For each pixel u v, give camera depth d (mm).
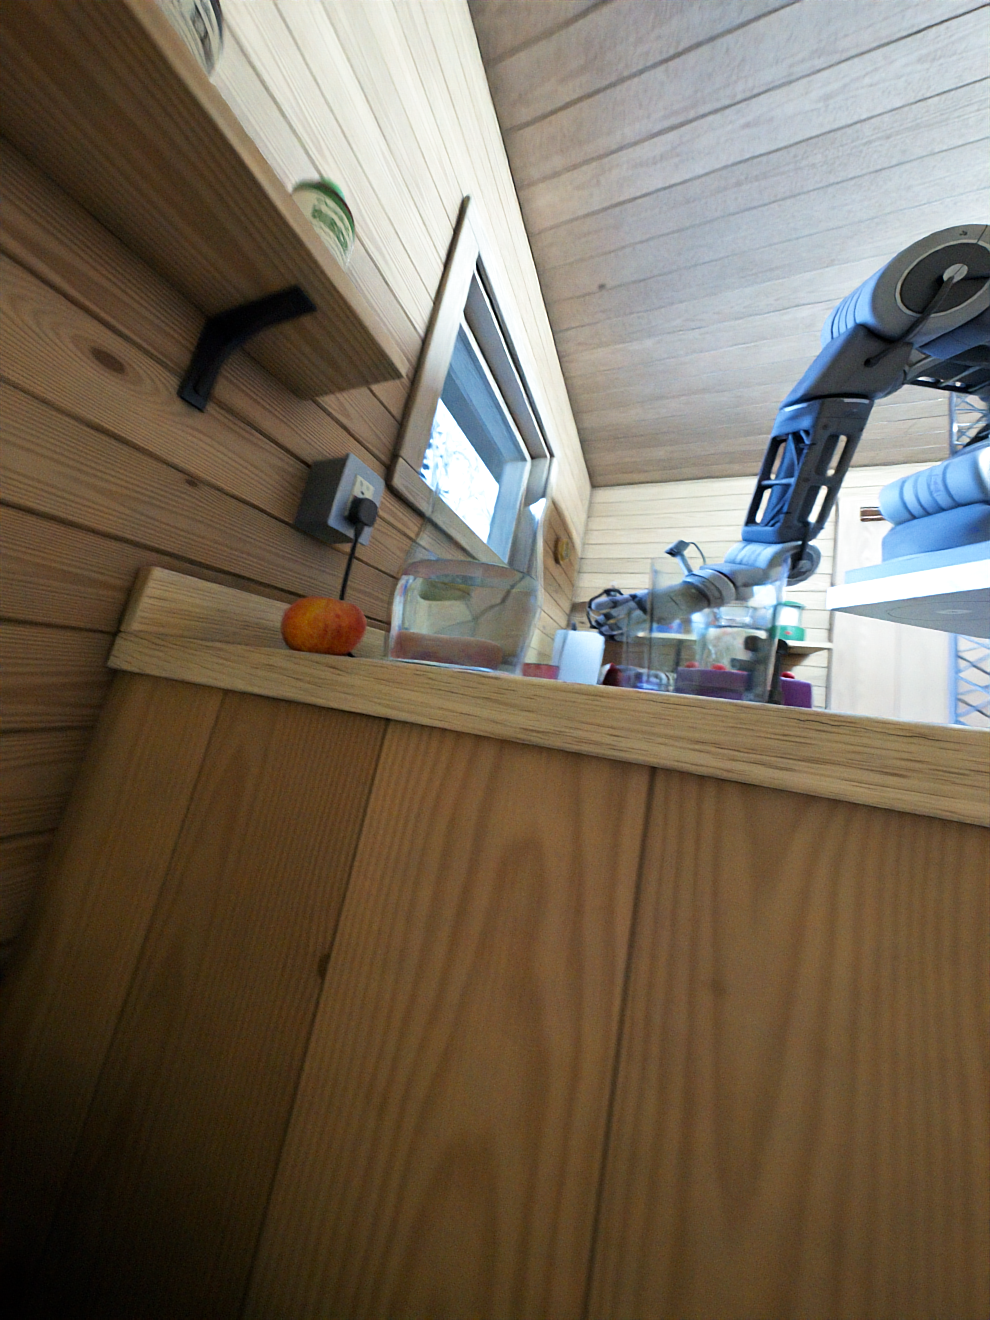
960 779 127
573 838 173
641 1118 142
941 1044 121
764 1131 130
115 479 315
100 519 310
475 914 180
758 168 798
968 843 129
